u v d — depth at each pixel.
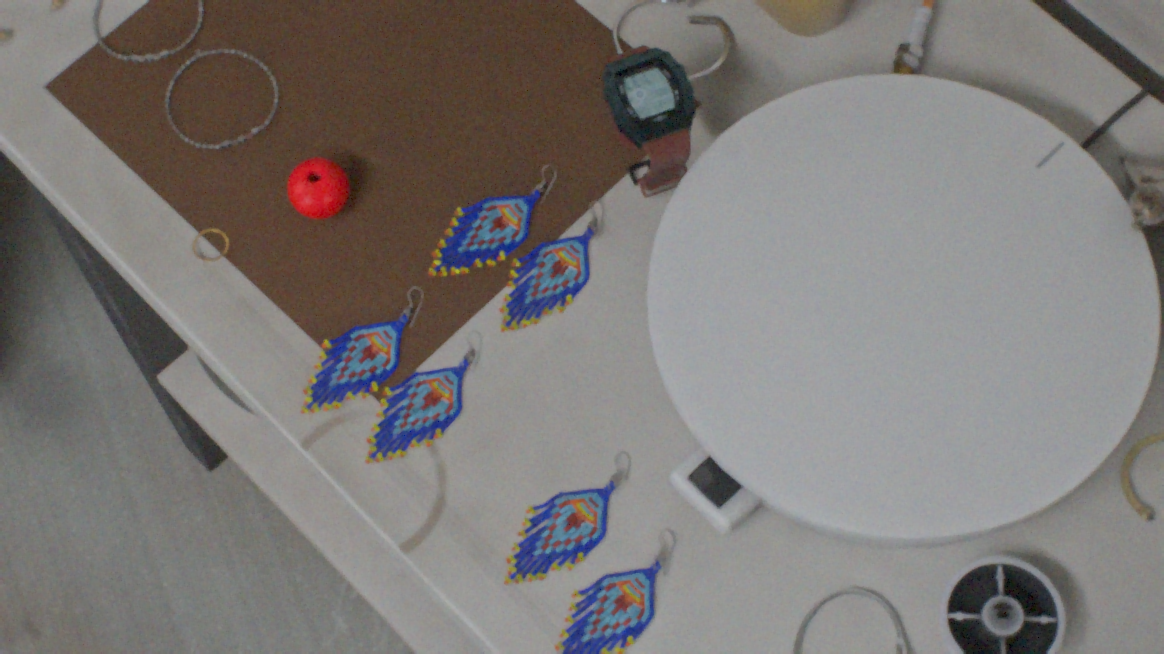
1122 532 0.949
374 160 1.041
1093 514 0.953
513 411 0.982
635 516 0.959
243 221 1.028
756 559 0.948
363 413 0.984
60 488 1.889
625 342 0.996
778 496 0.918
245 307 1.009
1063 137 0.990
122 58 1.067
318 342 0.999
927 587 0.941
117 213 1.033
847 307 0.956
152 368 1.657
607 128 1.045
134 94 1.061
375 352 0.995
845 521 0.912
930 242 0.968
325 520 1.616
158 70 1.066
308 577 1.847
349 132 1.048
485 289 1.009
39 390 1.931
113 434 1.910
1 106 1.061
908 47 1.043
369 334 0.999
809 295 0.959
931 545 0.943
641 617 0.937
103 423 1.915
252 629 1.828
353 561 1.601
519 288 1.007
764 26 1.069
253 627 1.829
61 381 1.934
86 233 1.044
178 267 1.019
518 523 0.959
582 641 0.932
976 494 0.916
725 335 0.951
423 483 0.968
